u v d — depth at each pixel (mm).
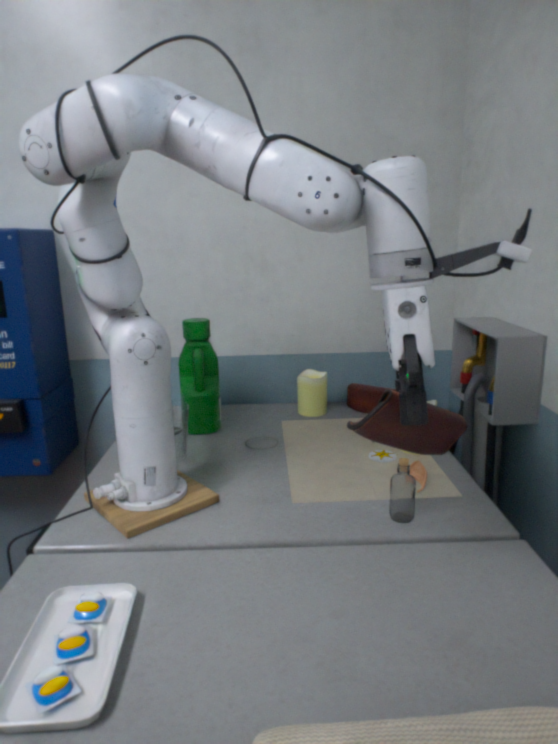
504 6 1076
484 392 1174
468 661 554
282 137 565
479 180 1234
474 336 1141
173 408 1422
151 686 532
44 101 1289
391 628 604
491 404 1018
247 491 944
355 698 513
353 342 1447
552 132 911
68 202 743
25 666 552
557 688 517
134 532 804
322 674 543
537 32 950
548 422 953
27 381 1241
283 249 1384
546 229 941
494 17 1125
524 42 999
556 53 890
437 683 528
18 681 533
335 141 1323
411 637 590
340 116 1309
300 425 1268
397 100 1303
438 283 1413
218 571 717
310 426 1260
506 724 445
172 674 547
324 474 1003
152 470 854
